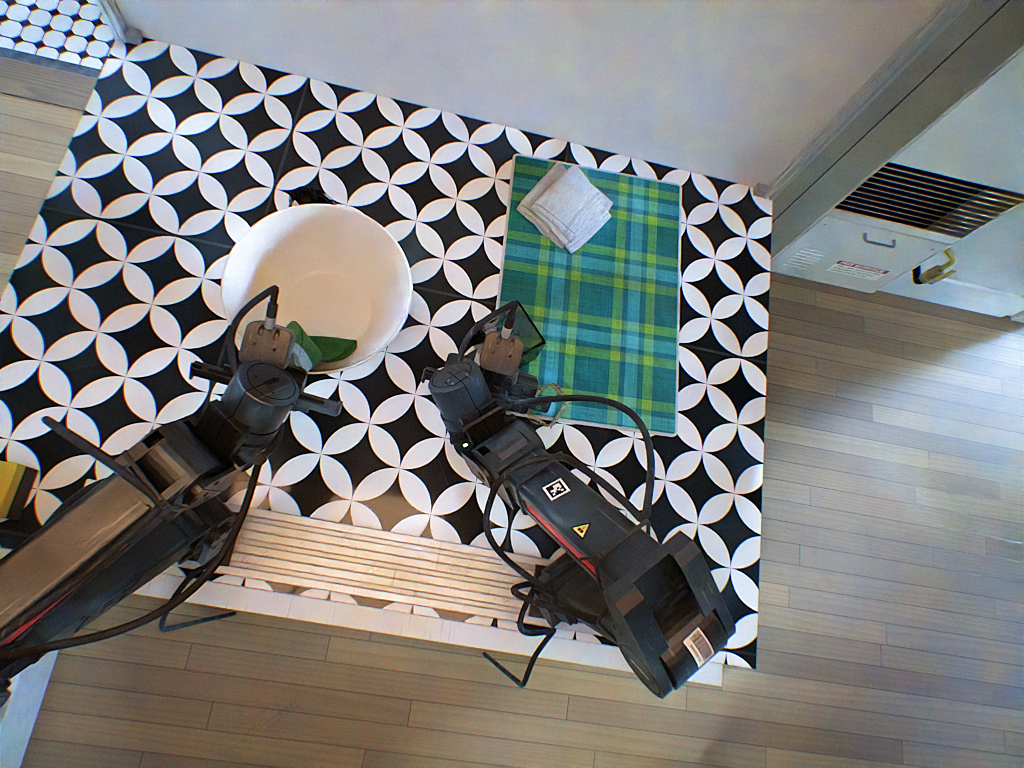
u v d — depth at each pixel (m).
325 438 0.960
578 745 1.582
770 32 0.903
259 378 0.631
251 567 0.872
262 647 1.532
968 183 1.494
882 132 1.434
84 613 0.626
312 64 1.100
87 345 0.944
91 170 1.020
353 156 1.102
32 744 1.407
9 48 1.863
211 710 1.479
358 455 0.961
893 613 1.808
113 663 1.474
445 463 0.979
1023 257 1.855
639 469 1.025
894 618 1.804
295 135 1.096
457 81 1.084
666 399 1.064
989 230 1.763
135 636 1.497
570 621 0.774
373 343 0.970
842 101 0.996
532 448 0.680
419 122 1.142
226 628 1.531
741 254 1.172
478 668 1.595
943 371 2.064
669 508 1.015
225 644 1.521
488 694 1.582
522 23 0.954
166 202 1.025
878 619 1.796
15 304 0.944
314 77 1.128
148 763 1.431
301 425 0.960
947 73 1.266
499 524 0.966
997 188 1.540
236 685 1.501
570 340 1.066
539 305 1.075
